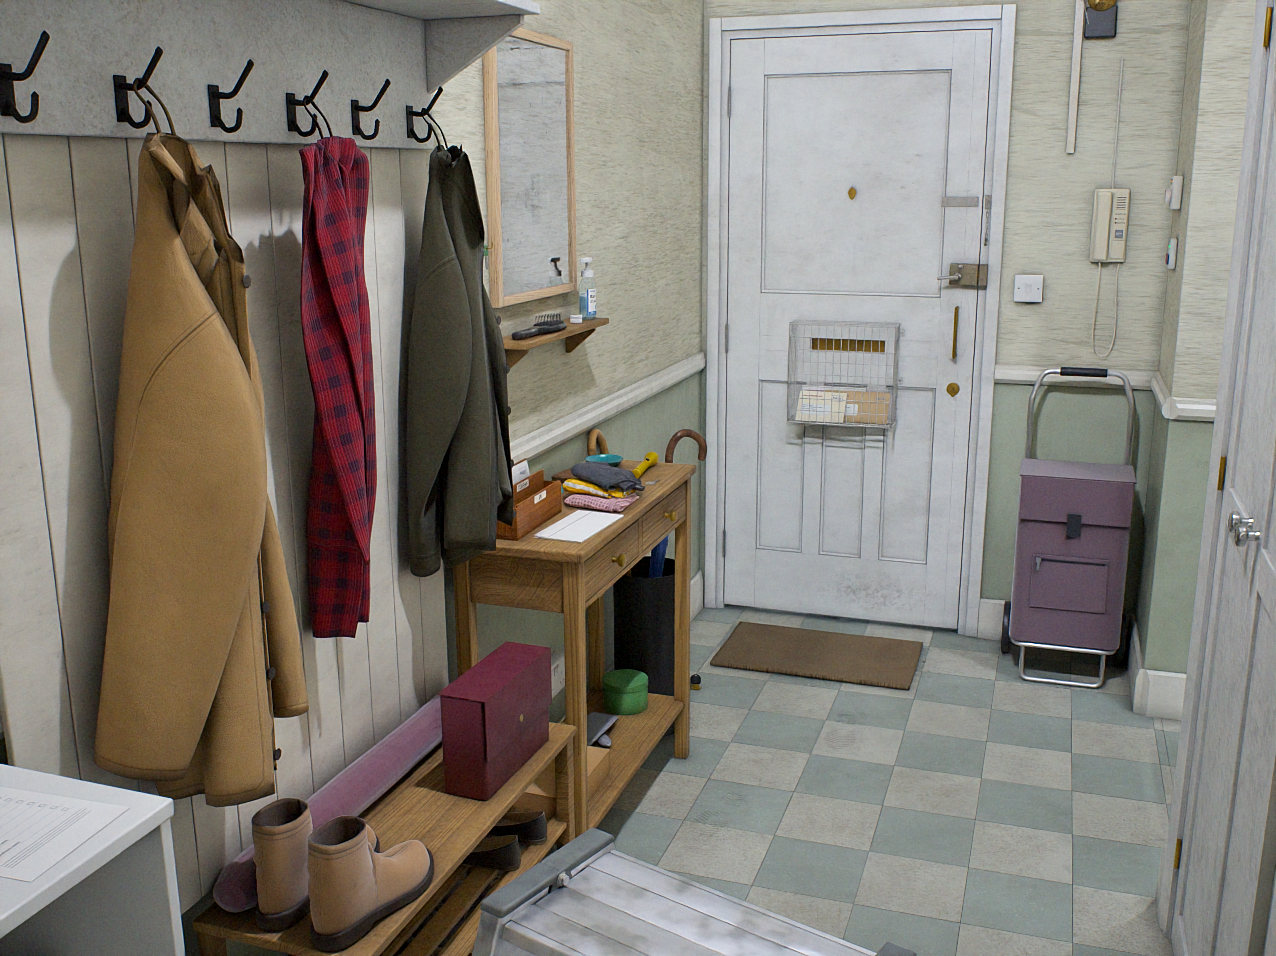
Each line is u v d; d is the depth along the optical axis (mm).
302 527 1990
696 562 4437
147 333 1488
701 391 4332
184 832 1758
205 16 1648
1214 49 3132
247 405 1532
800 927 1307
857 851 2854
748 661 3953
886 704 3657
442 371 2177
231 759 1590
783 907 2636
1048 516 3674
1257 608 1865
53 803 1282
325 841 1767
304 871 1800
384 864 1815
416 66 2193
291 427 1941
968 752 3344
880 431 4153
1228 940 1892
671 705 3259
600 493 2737
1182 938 2342
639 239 3581
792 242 4120
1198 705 2382
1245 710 1905
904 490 4182
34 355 1435
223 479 1520
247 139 1754
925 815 3014
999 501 4071
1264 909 1569
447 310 2163
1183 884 2400
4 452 1403
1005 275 3904
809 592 4368
